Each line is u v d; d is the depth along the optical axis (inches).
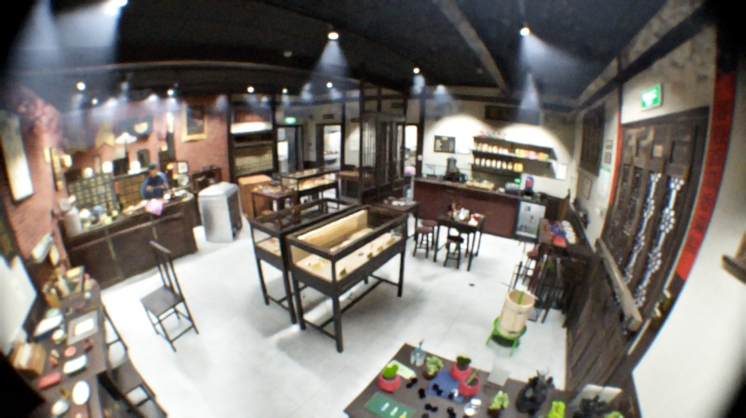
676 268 24.13
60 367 22.55
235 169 236.08
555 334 88.66
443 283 135.93
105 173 114.48
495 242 186.60
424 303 119.53
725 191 13.70
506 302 81.38
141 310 88.04
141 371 56.72
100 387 25.26
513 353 83.36
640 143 45.33
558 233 122.00
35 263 33.63
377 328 102.92
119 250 102.98
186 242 147.44
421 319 108.36
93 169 113.72
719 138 14.28
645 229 40.38
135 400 44.62
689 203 22.25
